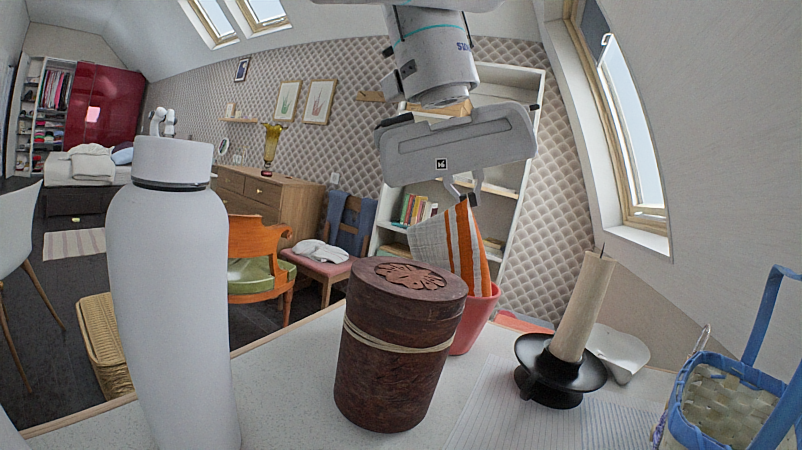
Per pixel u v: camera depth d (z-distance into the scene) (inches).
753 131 7.49
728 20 6.35
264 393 8.74
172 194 4.03
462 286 9.20
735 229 10.54
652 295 25.64
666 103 16.63
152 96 168.72
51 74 92.91
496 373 13.02
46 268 41.54
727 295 11.45
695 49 10.35
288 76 95.32
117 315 3.65
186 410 4.30
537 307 64.92
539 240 64.22
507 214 66.22
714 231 13.10
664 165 19.89
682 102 14.19
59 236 58.46
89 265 54.92
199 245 4.29
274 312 71.70
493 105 12.30
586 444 8.06
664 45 13.76
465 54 11.86
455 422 9.41
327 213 83.55
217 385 5.04
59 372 22.17
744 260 9.64
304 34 87.75
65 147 120.24
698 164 14.12
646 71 18.18
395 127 14.27
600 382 10.40
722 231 12.07
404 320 7.54
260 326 63.54
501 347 15.71
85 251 59.79
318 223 90.13
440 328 7.87
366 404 8.24
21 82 68.11
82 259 55.46
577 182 59.61
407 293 7.74
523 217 65.58
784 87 4.35
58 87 100.49
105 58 139.76
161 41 115.80
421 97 13.29
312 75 90.25
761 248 7.98
